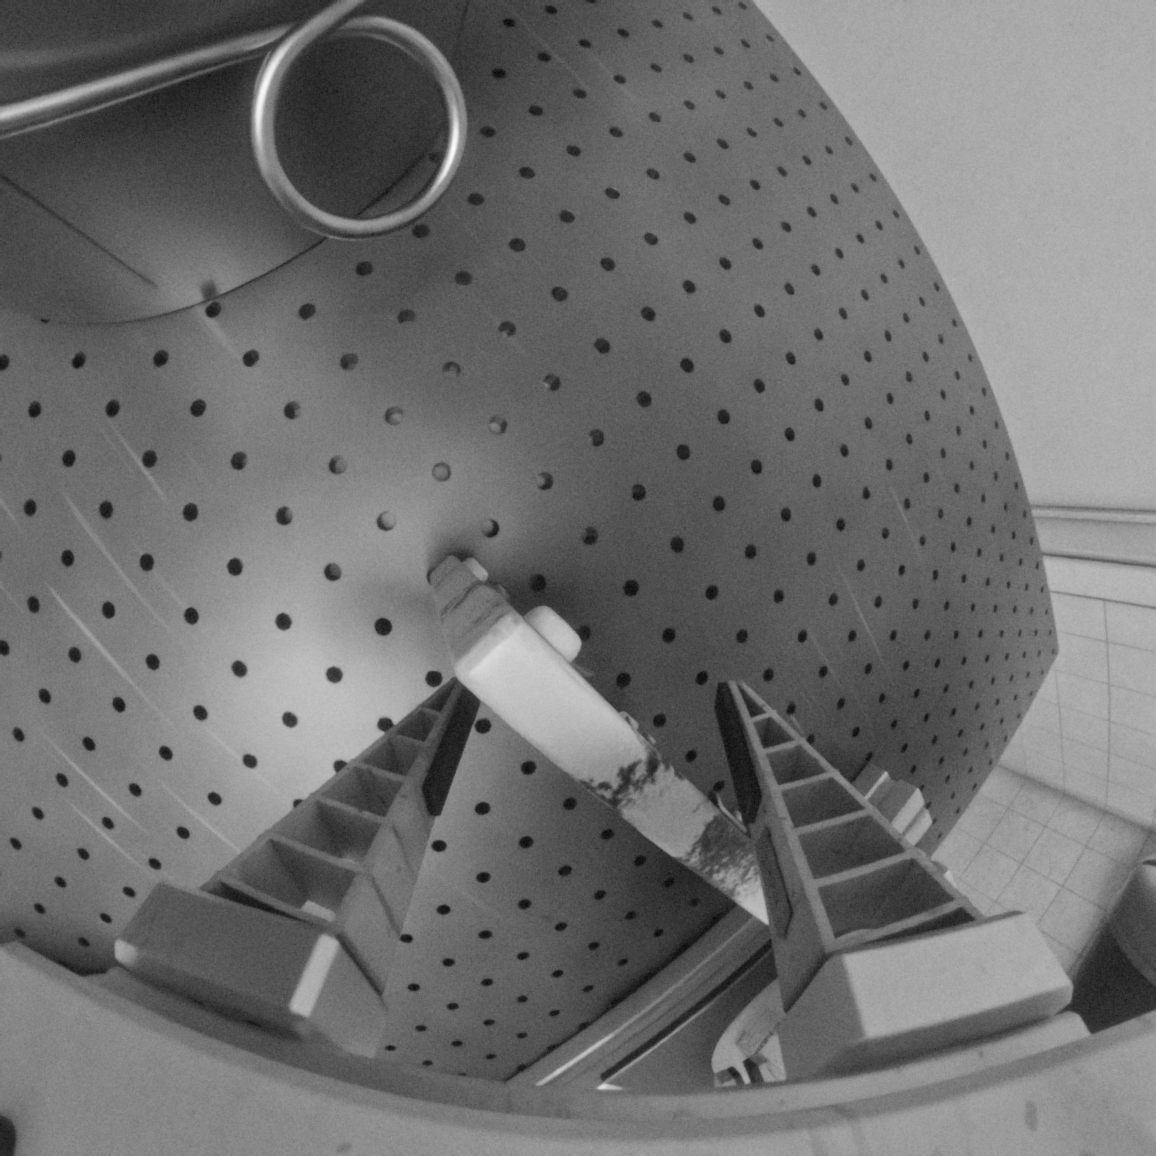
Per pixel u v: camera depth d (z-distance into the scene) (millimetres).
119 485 130
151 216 76
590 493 183
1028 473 599
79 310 101
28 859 126
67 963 133
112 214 68
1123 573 451
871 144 441
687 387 189
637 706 201
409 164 140
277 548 153
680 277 182
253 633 153
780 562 214
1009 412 565
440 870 185
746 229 188
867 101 398
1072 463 519
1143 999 68
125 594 136
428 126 127
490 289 162
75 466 123
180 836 150
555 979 211
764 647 217
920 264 225
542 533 180
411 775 72
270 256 126
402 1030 190
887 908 55
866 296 216
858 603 233
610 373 179
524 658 65
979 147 347
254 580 151
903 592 244
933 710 271
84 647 131
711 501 199
